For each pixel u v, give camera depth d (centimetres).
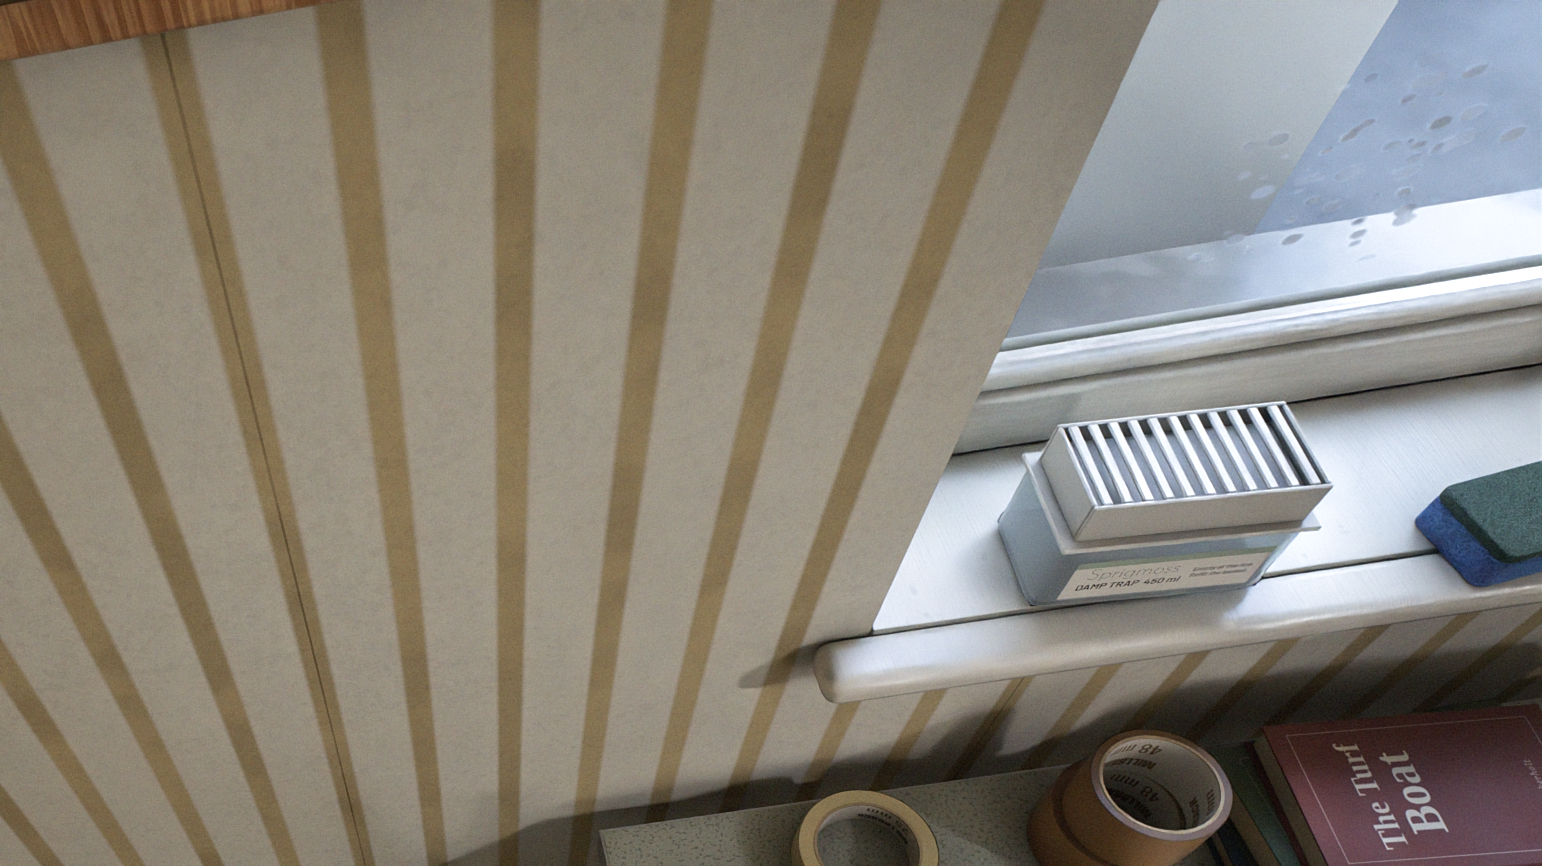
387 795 92.9
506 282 52.5
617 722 86.6
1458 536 75.3
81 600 68.6
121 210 47.7
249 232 49.1
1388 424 82.3
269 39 42.5
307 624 72.7
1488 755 82.3
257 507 63.3
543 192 48.8
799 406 60.8
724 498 66.4
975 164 49.7
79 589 67.7
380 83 44.3
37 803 88.6
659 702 84.8
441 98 45.0
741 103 46.3
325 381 56.3
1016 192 51.0
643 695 83.7
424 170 47.5
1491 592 75.5
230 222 48.6
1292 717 96.6
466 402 58.3
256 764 86.8
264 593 69.7
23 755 82.6
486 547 68.0
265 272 50.8
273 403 57.2
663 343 56.3
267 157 46.3
